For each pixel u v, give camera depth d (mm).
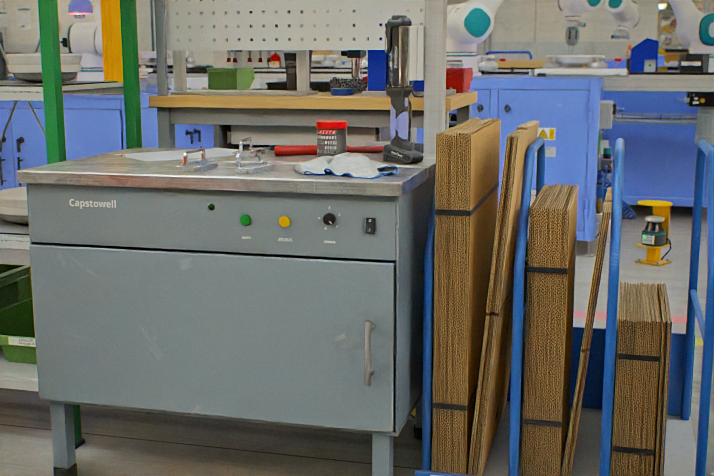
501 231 2122
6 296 2866
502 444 2441
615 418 2190
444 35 2585
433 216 2222
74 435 2435
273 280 2155
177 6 2883
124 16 2811
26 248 2551
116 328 2277
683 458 2353
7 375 2644
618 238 2105
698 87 5552
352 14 2754
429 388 2226
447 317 2188
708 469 2472
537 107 4980
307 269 2130
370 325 2075
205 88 3213
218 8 2851
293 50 2954
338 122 2416
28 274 2952
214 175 2160
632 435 2186
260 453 2580
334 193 2081
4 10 13626
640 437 2186
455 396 2212
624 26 6289
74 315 2300
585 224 5020
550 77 4939
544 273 2157
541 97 4966
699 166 2477
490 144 2402
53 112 2458
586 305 4081
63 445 2403
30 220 2306
